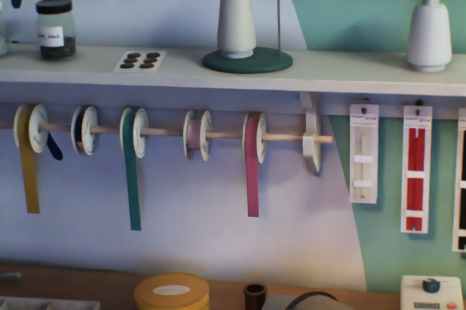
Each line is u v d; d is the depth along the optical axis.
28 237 1.993
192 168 1.858
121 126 1.730
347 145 1.775
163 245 1.931
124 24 1.785
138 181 1.893
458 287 1.701
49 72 1.663
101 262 1.976
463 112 1.639
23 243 2.000
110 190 1.913
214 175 1.853
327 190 1.814
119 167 1.891
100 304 1.842
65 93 1.840
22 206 1.970
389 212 1.803
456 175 1.680
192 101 1.790
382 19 1.680
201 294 1.768
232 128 1.811
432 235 1.801
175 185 1.879
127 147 1.744
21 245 2.003
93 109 1.789
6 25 1.836
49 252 1.995
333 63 1.645
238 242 1.893
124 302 1.845
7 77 1.682
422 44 1.562
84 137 1.752
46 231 1.978
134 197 1.776
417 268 1.831
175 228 1.912
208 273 1.932
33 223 1.978
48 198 1.950
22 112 1.788
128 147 1.743
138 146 1.749
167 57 1.715
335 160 1.790
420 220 1.723
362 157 1.703
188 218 1.898
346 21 1.695
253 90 1.757
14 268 1.987
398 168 1.769
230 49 1.632
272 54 1.657
